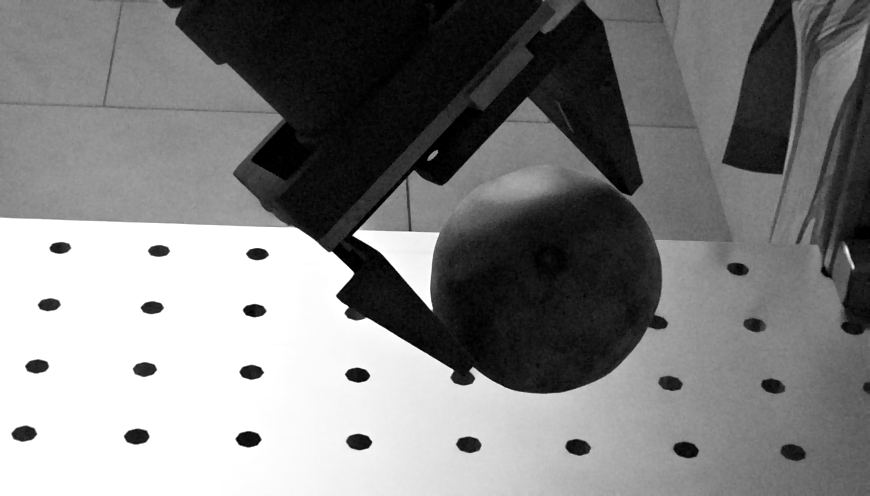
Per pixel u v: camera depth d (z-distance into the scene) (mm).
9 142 2472
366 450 916
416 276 1035
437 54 568
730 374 983
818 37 1554
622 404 957
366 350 979
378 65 568
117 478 889
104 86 2601
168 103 2577
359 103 571
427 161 575
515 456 920
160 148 2484
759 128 1803
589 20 580
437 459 914
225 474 896
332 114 574
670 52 2786
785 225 1684
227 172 2448
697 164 2539
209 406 935
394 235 1065
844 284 1033
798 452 942
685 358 991
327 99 571
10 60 2641
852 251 1034
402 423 934
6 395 931
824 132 1559
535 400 955
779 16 1706
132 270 1022
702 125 2380
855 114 1022
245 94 2609
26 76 2609
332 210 567
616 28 2835
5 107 2541
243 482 892
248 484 891
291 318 997
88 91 2588
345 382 957
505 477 907
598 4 2894
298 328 990
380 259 573
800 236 1639
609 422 945
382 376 963
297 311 1002
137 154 2469
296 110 578
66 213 2349
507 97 572
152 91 2599
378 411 940
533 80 573
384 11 570
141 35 2723
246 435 924
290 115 583
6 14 2747
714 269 1059
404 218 2389
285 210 565
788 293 1045
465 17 569
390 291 588
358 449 932
